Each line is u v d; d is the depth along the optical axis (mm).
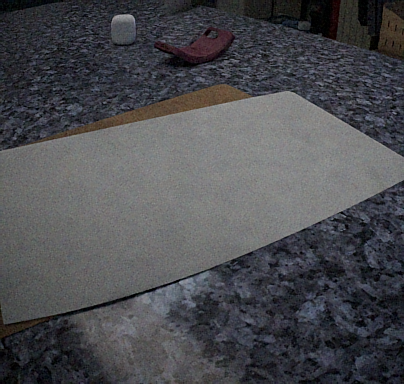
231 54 772
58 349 197
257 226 329
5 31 922
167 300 253
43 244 283
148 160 413
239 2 2900
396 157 442
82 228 308
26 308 218
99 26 954
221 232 320
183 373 199
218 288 268
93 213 327
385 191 385
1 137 433
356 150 454
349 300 260
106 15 1076
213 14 1115
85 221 316
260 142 461
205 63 715
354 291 267
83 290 247
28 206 323
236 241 311
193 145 447
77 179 371
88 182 368
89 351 202
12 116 486
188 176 391
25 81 603
